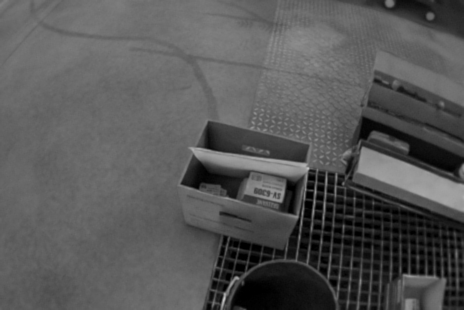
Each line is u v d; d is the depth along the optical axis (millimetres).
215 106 1408
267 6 1904
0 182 1174
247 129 1018
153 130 1332
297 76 1530
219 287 1015
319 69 1569
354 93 1482
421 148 1216
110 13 1870
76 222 1094
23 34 1800
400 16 1963
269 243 1041
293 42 1691
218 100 1429
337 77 1541
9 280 948
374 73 1241
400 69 1210
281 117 1382
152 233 1084
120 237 1071
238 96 1444
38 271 980
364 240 1089
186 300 959
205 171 1192
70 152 1266
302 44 1683
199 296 968
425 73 1186
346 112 1410
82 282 973
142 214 1122
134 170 1223
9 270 969
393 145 1175
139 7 1898
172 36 1703
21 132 1326
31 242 1039
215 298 994
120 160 1247
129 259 1029
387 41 1761
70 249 1036
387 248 1682
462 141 1147
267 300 954
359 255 1666
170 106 1407
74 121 1360
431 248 1049
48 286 953
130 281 986
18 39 1771
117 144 1290
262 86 1486
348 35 1763
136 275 999
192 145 1291
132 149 1277
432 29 1916
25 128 1339
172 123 1353
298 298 887
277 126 1352
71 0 2019
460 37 1905
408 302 915
